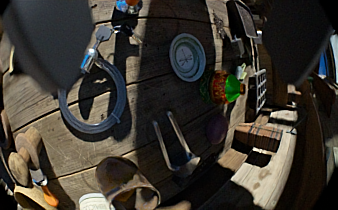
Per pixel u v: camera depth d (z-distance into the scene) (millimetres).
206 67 323
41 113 132
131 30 193
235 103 436
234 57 410
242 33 387
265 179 264
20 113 96
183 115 295
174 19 256
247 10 437
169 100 270
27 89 108
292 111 536
